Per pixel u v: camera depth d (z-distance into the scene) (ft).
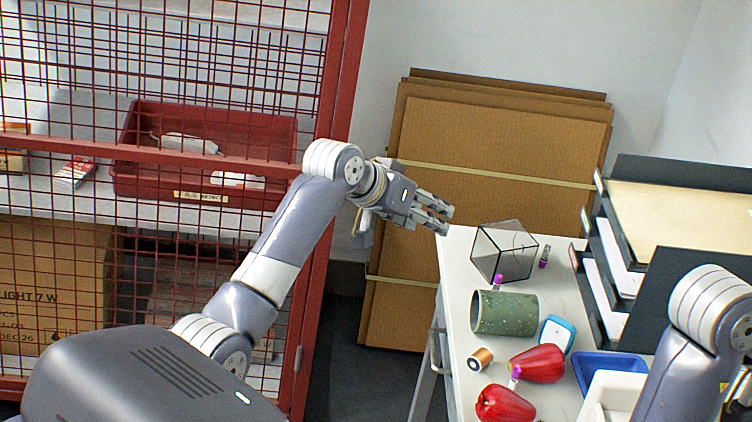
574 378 5.099
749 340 2.829
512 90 7.828
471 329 5.275
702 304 2.826
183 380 2.258
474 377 5.002
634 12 7.576
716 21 7.260
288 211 4.199
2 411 7.499
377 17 7.580
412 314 8.441
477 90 7.823
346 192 4.332
